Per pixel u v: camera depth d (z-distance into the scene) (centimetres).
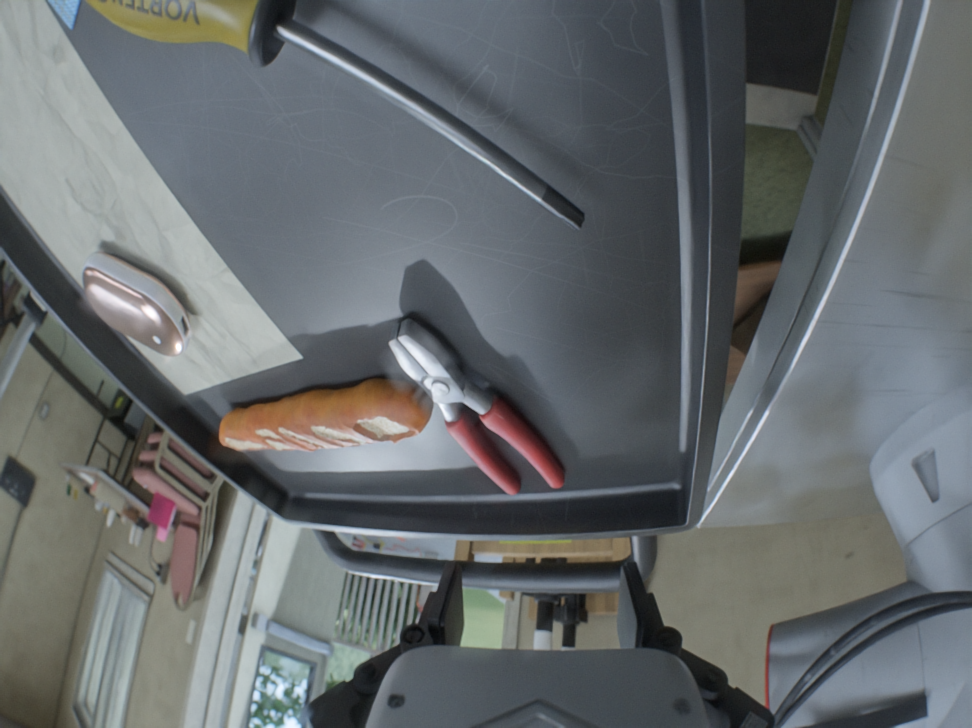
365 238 18.5
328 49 10.5
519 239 17.6
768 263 97.9
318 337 24.4
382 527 41.0
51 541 235.9
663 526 30.6
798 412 24.6
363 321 22.8
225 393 32.2
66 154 14.9
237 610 203.1
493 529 36.4
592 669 10.7
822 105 77.3
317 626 269.3
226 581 199.6
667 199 15.0
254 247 19.6
